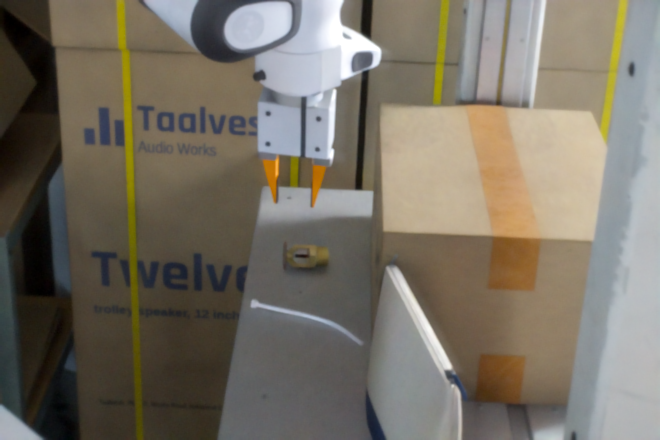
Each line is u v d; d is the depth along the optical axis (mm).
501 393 1288
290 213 1682
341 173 1902
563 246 1209
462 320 1250
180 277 1993
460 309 1244
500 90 1552
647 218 638
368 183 1909
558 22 1785
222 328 2033
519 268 1221
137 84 1847
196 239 1960
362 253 1584
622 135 657
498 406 1288
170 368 2072
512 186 1314
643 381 683
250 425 1240
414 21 1792
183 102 1857
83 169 1912
